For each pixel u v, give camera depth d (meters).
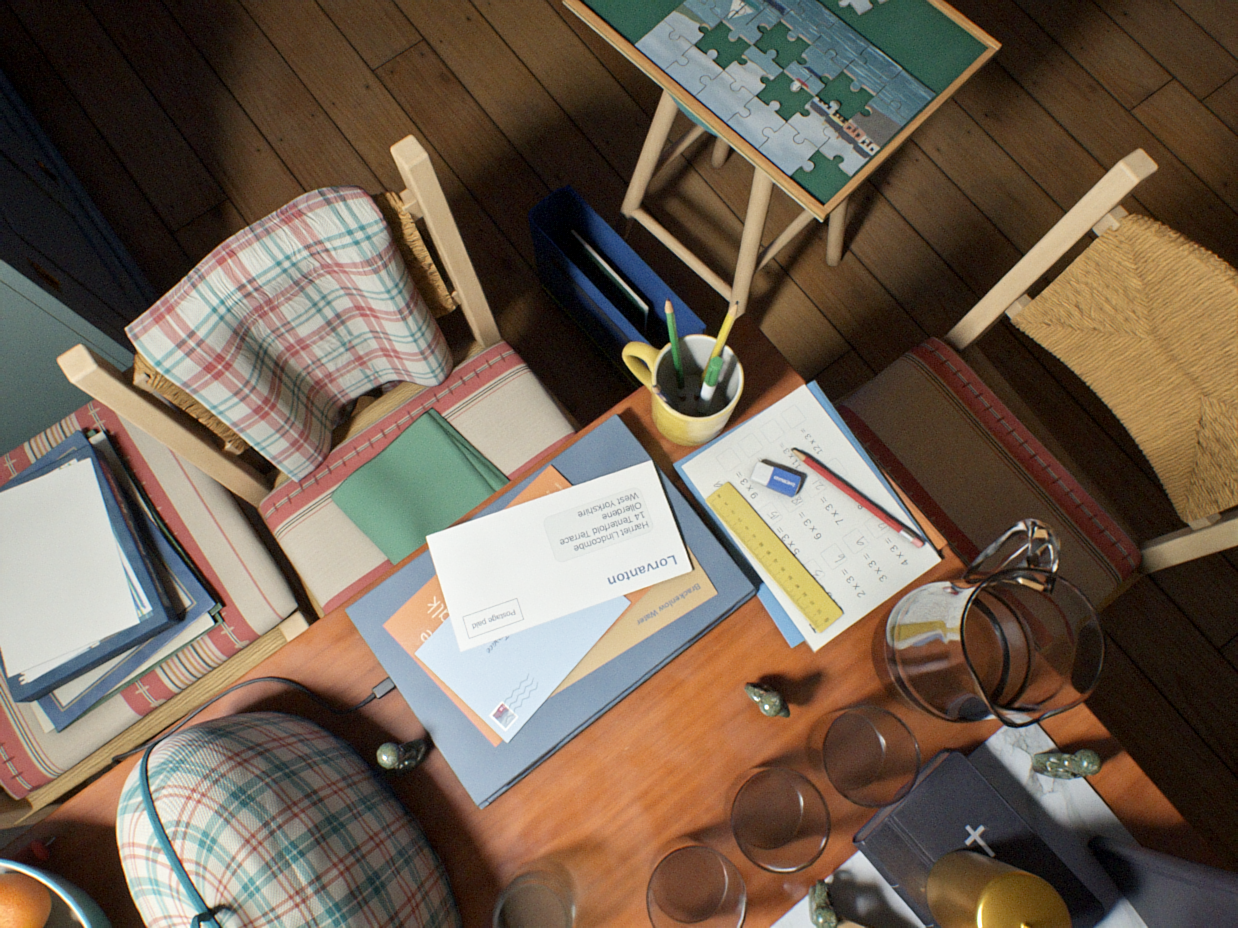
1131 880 0.744
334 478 1.131
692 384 0.892
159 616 1.031
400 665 0.810
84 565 1.045
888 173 1.795
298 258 0.886
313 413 1.092
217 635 1.085
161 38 1.877
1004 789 0.800
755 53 1.127
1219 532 1.007
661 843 0.792
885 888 0.780
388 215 0.924
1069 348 1.078
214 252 0.879
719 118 1.108
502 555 0.829
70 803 0.801
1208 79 1.848
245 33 1.880
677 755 0.811
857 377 1.687
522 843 0.792
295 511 1.123
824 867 0.787
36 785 1.056
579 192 1.786
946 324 1.714
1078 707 0.821
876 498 0.863
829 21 1.139
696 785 0.804
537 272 1.742
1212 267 0.882
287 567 1.317
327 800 0.697
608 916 0.777
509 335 1.709
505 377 1.168
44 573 1.042
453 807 0.800
